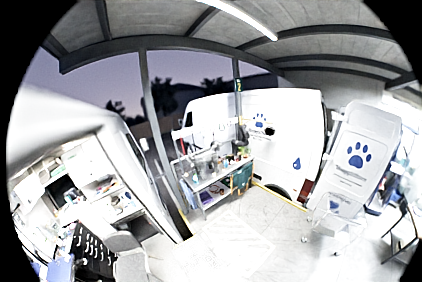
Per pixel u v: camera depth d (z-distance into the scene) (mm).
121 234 799
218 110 2822
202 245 1427
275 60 1883
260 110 1902
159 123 11252
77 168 617
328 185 1283
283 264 1009
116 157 670
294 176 1743
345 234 770
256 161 2370
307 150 1433
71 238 420
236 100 1894
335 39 508
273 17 584
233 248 1360
